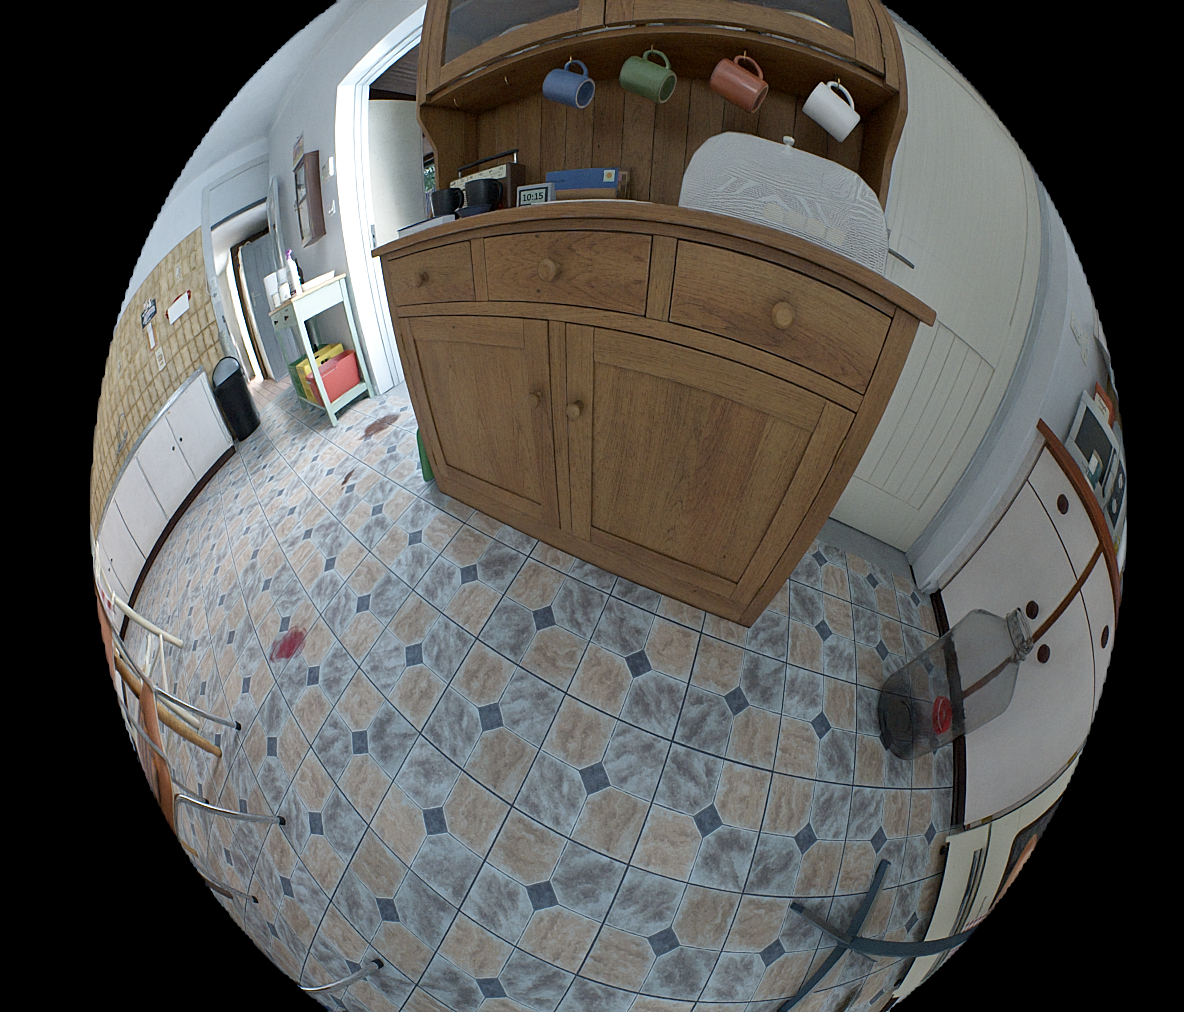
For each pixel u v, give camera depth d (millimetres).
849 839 401
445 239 491
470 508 1108
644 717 686
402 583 871
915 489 890
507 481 917
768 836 464
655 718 684
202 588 601
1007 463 456
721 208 335
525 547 1010
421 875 357
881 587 935
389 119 790
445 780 530
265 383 2453
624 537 842
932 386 657
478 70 332
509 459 851
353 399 1750
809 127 328
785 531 600
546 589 914
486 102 464
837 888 316
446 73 292
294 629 675
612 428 648
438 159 529
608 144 546
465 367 708
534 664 761
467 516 1081
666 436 605
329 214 915
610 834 496
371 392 1720
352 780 457
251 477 1159
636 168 574
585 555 964
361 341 1503
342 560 892
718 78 247
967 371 535
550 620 849
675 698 719
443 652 748
